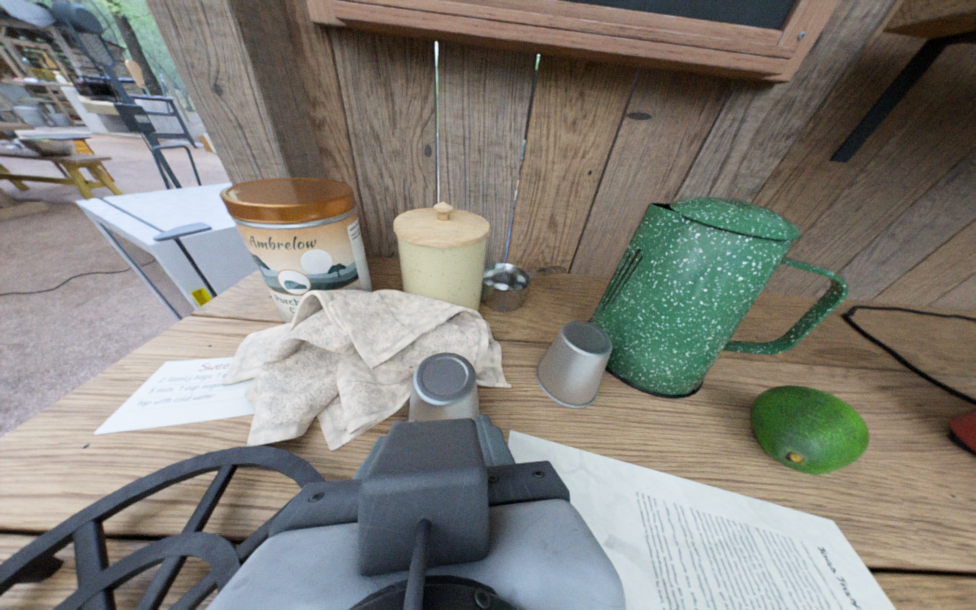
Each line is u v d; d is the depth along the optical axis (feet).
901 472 0.811
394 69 1.114
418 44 1.065
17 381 3.613
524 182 1.382
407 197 1.441
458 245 0.915
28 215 7.683
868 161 1.303
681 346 0.850
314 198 0.868
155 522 0.562
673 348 0.862
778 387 0.847
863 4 0.976
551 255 1.644
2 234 6.692
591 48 0.934
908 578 0.604
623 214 1.477
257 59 0.916
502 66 1.101
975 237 1.521
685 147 1.270
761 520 0.668
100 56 5.207
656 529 0.632
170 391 0.801
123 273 5.833
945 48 1.044
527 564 0.194
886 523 0.692
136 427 0.709
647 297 0.874
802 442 0.700
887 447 0.879
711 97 1.151
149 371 0.852
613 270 1.703
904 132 1.217
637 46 0.929
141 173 12.200
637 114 1.194
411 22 0.903
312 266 0.921
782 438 0.726
